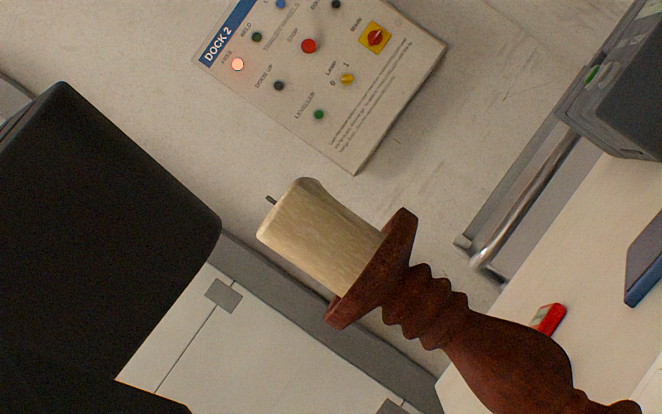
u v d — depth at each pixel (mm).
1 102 3800
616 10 2828
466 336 723
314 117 3796
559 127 2633
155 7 3910
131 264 156
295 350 3877
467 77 3921
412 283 718
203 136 3935
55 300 152
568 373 725
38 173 152
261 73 3792
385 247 701
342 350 3846
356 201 3947
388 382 3852
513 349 717
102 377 76
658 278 1126
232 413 3890
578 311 1300
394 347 3976
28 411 69
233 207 3949
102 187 155
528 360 715
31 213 152
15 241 151
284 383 3883
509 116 3928
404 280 723
